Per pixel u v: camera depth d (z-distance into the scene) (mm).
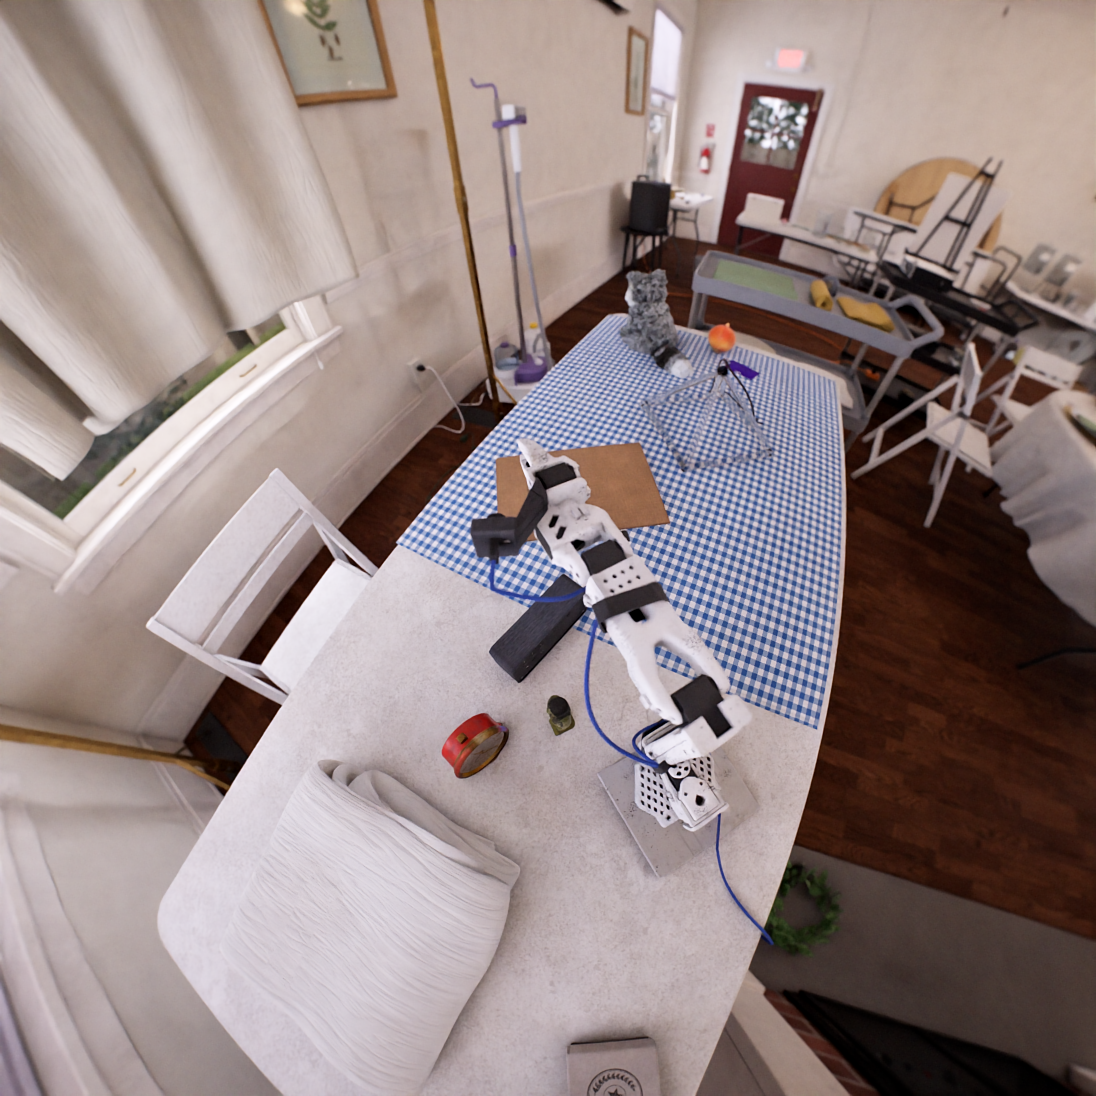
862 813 900
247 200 485
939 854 776
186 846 669
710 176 3490
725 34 2183
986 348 2889
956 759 929
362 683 516
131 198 345
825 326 954
